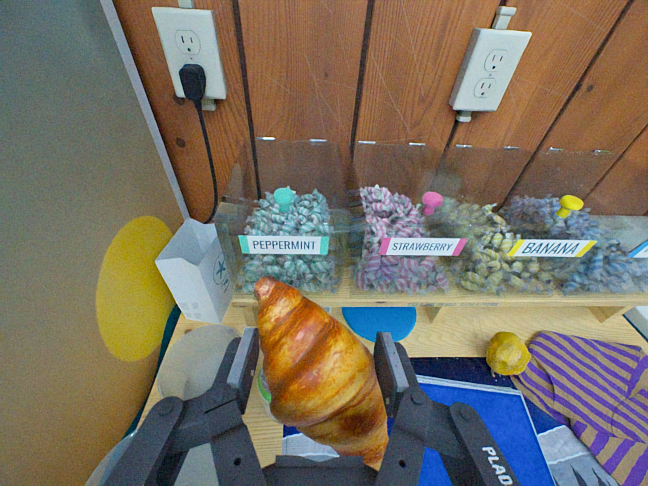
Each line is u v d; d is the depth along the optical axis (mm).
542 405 454
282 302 152
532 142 575
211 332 519
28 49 261
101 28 353
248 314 502
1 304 241
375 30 433
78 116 319
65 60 301
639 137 579
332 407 137
